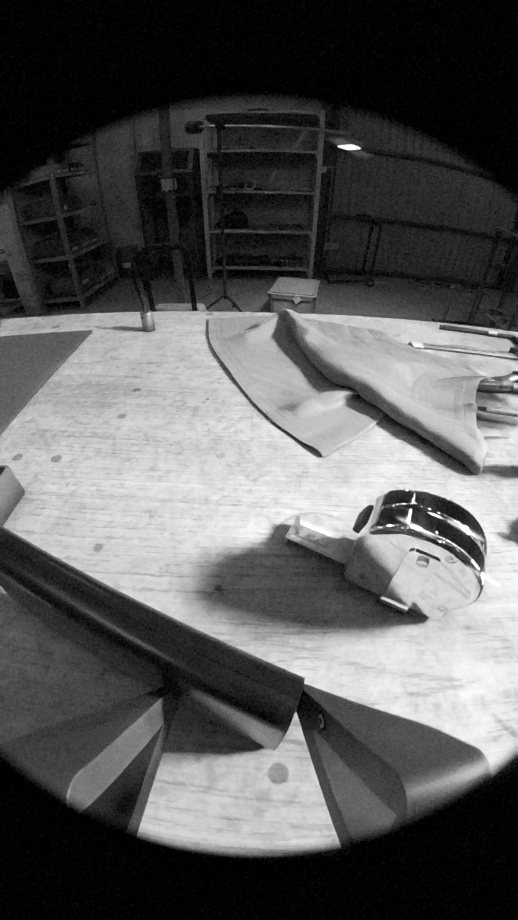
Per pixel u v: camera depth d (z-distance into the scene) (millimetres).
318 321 477
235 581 193
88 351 412
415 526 144
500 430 300
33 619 173
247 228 3430
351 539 204
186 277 3792
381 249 3788
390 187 3302
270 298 2452
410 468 262
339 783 82
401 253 3801
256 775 127
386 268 3943
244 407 321
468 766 52
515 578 192
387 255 3833
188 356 398
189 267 1343
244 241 3785
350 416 308
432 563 146
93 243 3066
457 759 54
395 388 328
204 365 381
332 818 77
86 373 370
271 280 3681
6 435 290
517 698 143
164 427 297
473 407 304
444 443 268
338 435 287
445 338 454
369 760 63
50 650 162
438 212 3424
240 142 3044
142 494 241
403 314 2969
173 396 334
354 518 226
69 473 255
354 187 3342
